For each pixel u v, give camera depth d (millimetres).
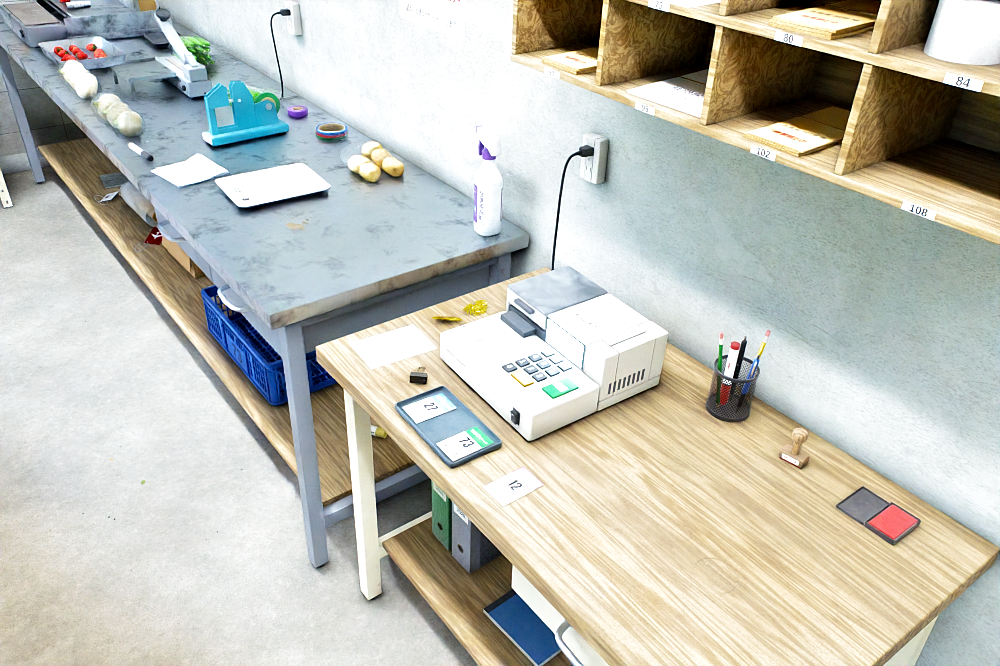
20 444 2543
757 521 1324
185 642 1978
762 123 1207
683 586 1210
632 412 1547
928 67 920
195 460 2504
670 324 1749
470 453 1429
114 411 2687
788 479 1409
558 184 1904
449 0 2022
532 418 1426
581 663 1213
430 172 2347
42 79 2906
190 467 2478
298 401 1867
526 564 1242
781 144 1113
